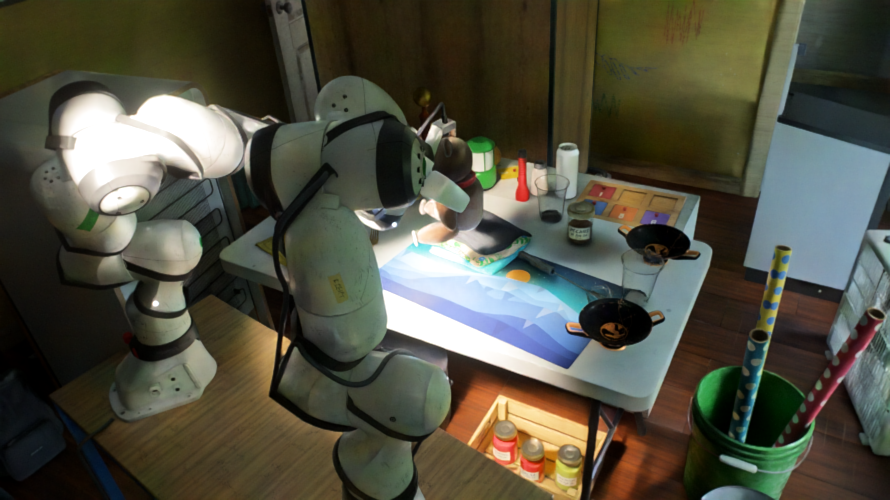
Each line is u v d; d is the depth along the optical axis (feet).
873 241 6.905
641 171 11.606
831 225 8.074
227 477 4.067
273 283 5.797
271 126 2.614
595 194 6.733
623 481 6.662
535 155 8.650
